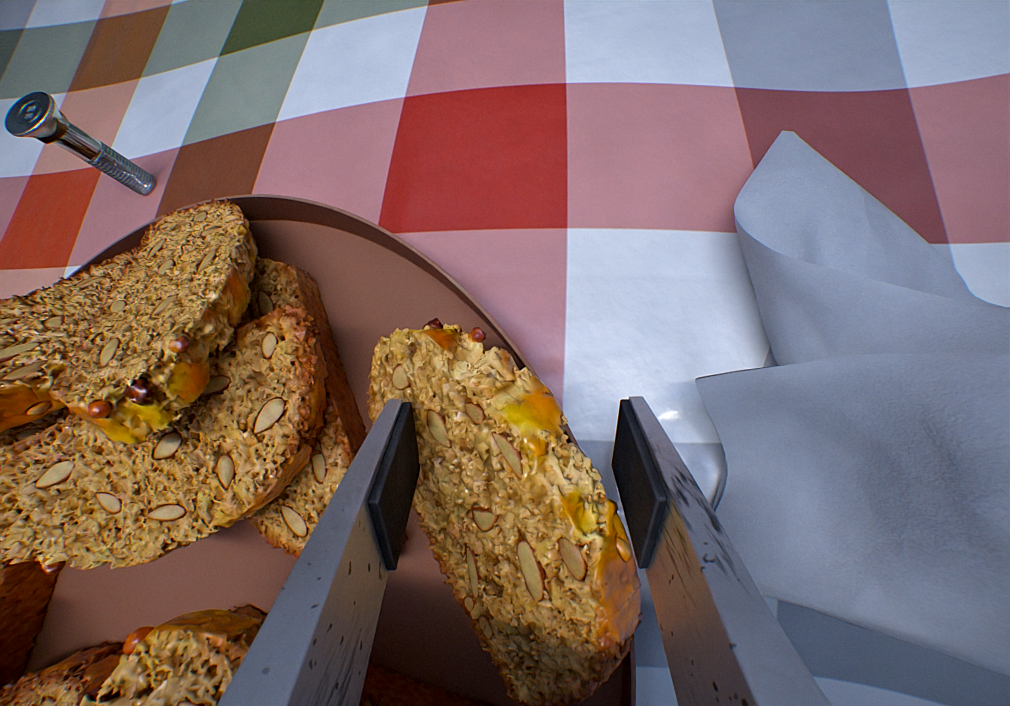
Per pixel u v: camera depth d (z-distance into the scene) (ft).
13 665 0.434
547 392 0.321
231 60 0.658
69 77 0.764
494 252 0.461
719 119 0.453
